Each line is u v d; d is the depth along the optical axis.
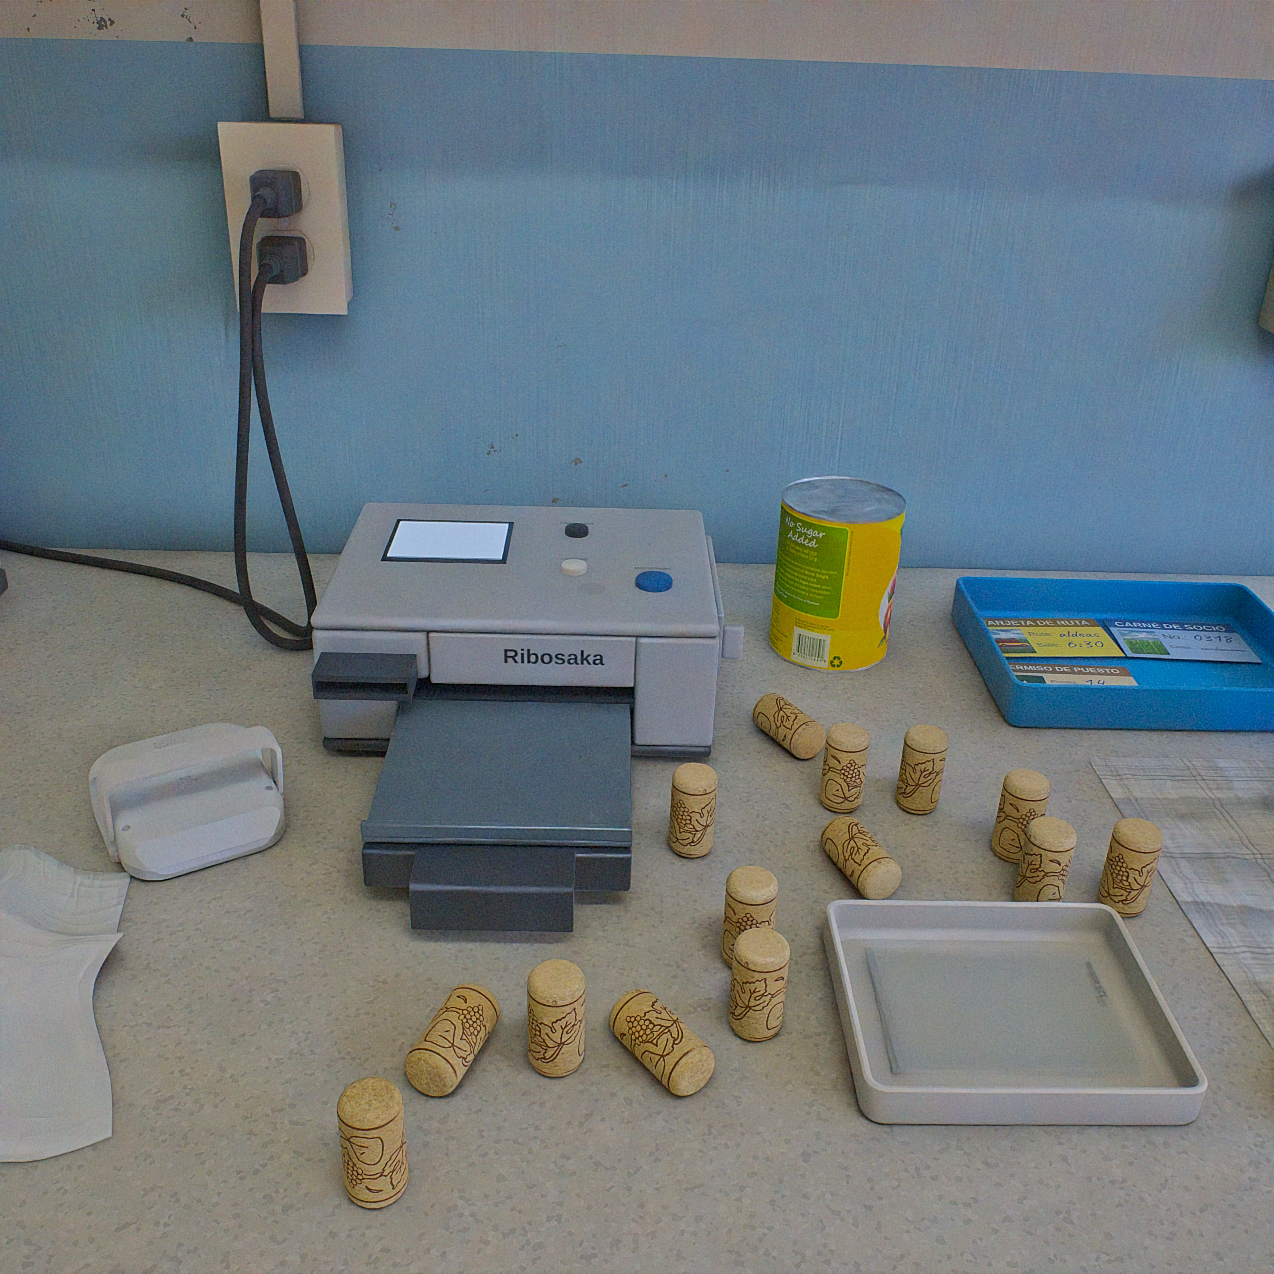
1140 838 0.564
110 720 0.709
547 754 0.622
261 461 0.896
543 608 0.658
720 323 0.856
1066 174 0.813
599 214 0.821
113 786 0.568
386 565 0.699
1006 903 0.559
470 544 0.725
